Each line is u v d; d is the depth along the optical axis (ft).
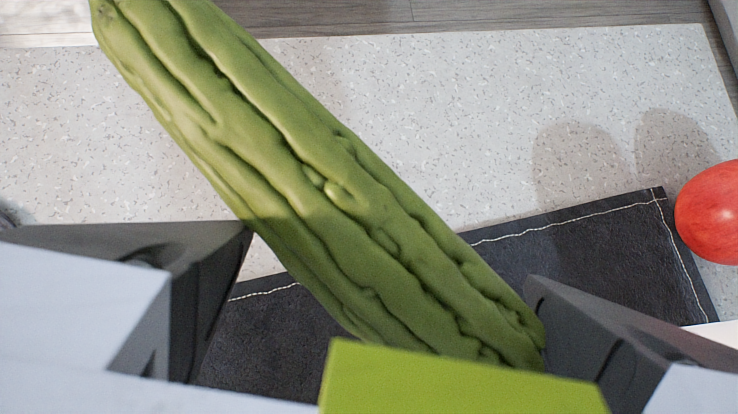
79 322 0.208
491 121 1.176
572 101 1.223
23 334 0.197
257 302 0.973
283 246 0.407
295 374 0.945
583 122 1.209
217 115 0.395
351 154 0.407
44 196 0.990
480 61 1.220
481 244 1.070
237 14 4.618
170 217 1.011
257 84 0.404
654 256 1.117
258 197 0.395
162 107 0.413
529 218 1.103
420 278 0.386
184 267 0.277
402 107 1.155
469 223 1.094
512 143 1.166
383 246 0.387
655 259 1.115
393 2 4.890
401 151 1.122
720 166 1.044
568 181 1.157
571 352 0.366
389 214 0.389
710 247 1.032
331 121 0.419
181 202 1.023
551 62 1.248
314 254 0.389
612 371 0.316
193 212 1.020
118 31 0.417
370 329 0.404
